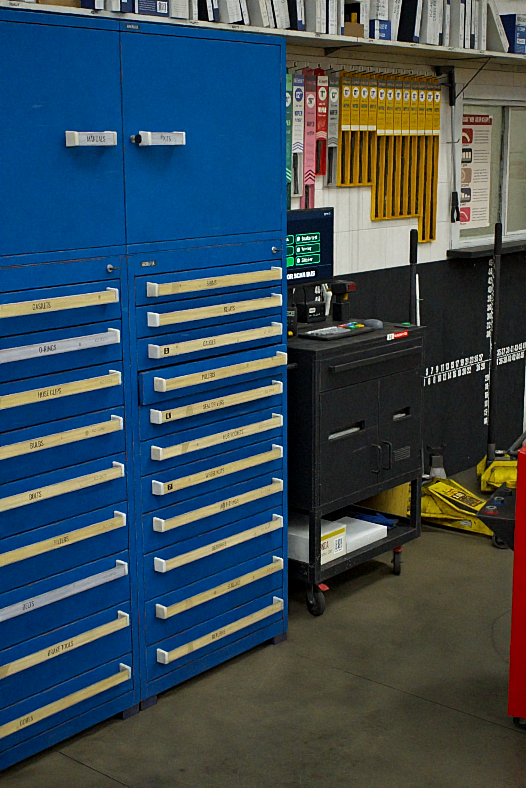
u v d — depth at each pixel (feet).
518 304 22.823
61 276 11.155
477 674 13.650
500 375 22.649
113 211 11.543
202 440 12.763
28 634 11.425
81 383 11.342
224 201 12.730
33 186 10.768
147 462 12.357
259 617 13.932
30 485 11.201
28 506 11.216
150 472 12.411
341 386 14.920
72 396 11.454
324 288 17.940
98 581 11.858
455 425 21.610
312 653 14.238
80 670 12.016
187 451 12.605
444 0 18.012
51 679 11.730
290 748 12.010
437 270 20.457
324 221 16.205
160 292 11.988
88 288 11.429
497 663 13.934
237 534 13.417
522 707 12.181
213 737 12.241
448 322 20.956
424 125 19.459
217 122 12.487
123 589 12.334
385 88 18.484
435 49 17.860
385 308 19.405
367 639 14.628
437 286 20.525
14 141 10.544
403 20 17.529
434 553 17.666
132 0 13.226
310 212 15.947
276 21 15.125
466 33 18.469
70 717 11.995
